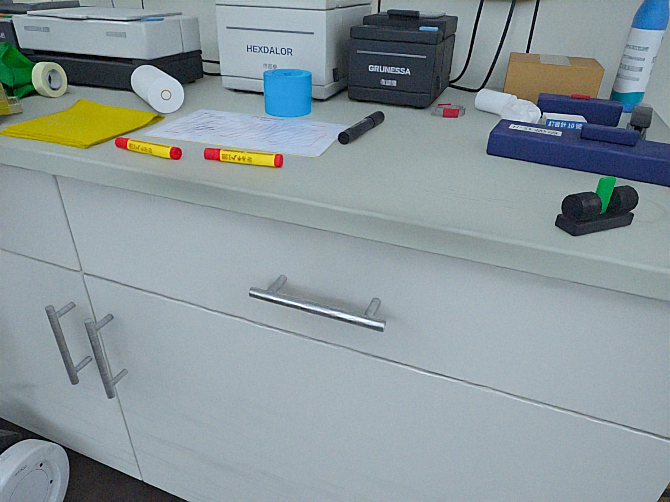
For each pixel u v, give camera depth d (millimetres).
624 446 478
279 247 523
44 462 906
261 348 612
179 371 704
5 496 801
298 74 734
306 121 691
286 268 533
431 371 533
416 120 719
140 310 669
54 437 987
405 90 762
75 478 1018
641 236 412
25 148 573
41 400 926
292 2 738
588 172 545
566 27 871
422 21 762
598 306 420
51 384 878
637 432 466
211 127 654
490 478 570
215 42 1143
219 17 793
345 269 504
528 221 431
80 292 704
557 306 434
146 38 769
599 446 490
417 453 596
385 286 495
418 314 496
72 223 636
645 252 387
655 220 440
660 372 427
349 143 614
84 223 626
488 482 574
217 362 660
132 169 523
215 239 552
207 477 823
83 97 799
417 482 623
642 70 759
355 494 686
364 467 649
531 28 894
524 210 451
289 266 530
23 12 998
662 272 367
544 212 449
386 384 560
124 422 843
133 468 915
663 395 436
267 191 475
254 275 556
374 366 554
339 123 694
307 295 540
